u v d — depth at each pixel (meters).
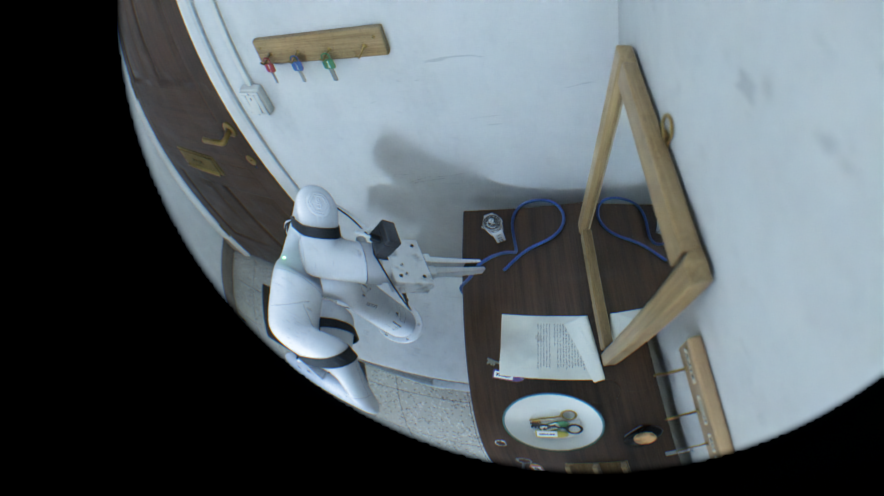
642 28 0.513
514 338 0.557
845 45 0.139
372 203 0.882
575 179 0.899
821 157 0.156
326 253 0.415
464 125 0.769
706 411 0.225
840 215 0.136
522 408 0.399
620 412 0.405
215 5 0.545
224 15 0.567
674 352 0.447
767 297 0.194
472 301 0.624
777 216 0.194
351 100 0.706
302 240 0.407
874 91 0.122
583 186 0.917
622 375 0.485
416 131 0.764
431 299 0.718
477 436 0.644
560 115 0.786
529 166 0.854
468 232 0.769
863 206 0.121
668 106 0.424
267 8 0.582
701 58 0.311
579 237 0.765
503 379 0.468
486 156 0.822
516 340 0.553
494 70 0.712
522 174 0.866
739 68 0.243
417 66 0.686
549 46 0.702
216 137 0.723
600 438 0.341
